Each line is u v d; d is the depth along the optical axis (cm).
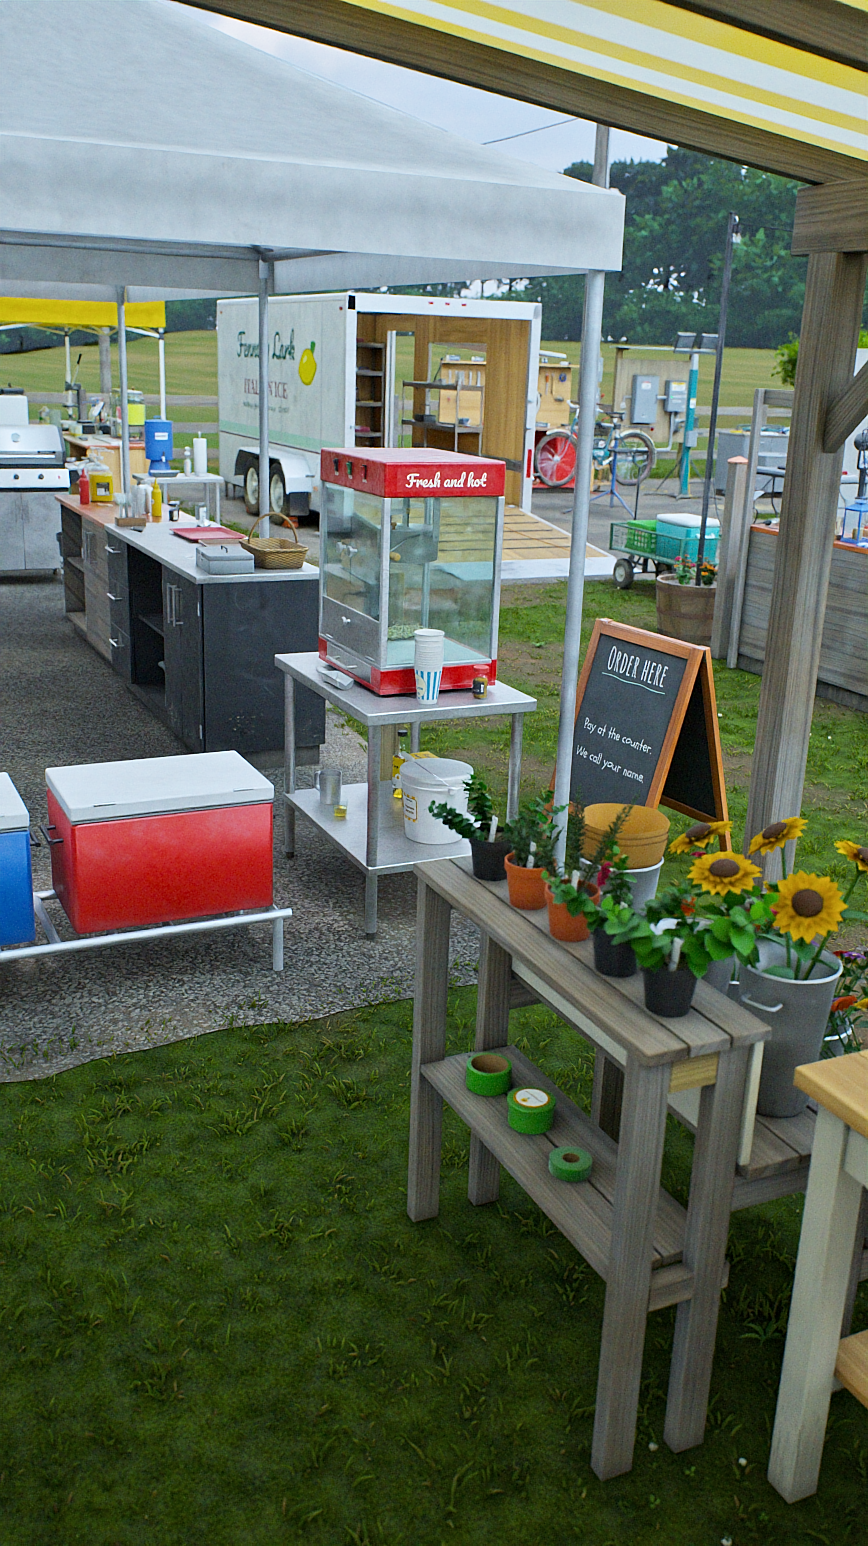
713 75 239.7
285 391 1448.7
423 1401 246.9
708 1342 232.3
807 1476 227.5
